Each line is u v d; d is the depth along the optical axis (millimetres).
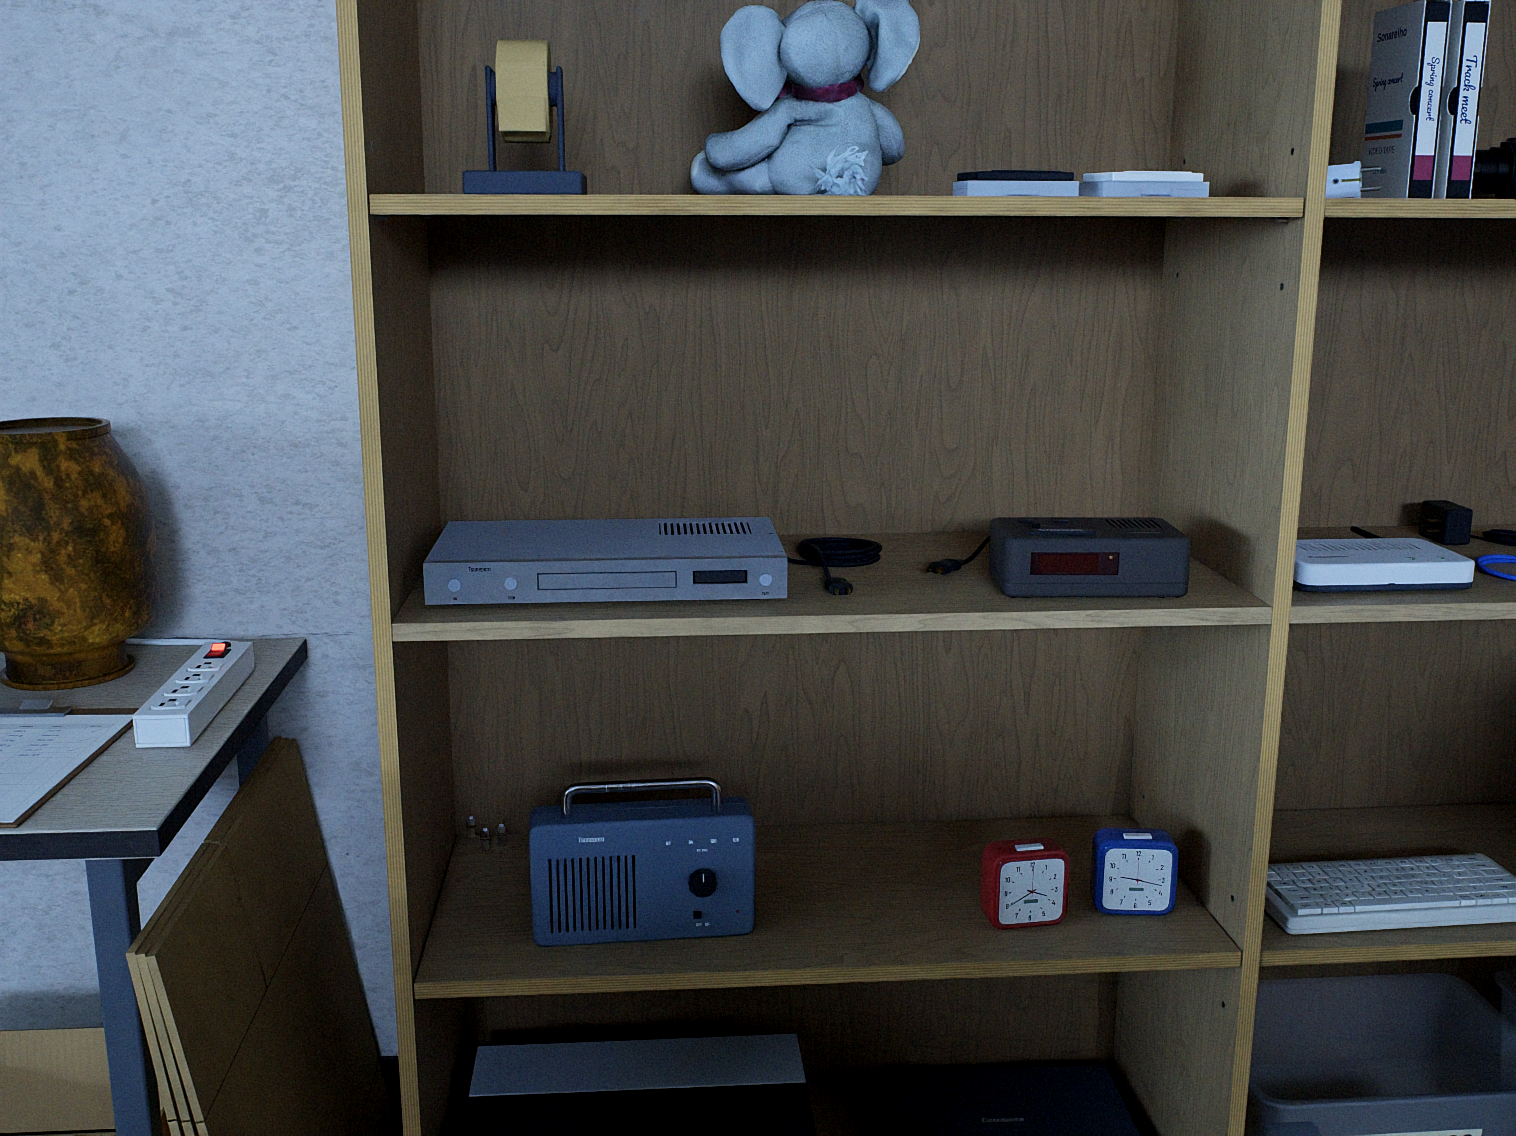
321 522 1811
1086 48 1739
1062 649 1908
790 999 1991
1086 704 1928
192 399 1765
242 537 1807
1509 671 1966
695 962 1572
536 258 1744
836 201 1382
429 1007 1644
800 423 1814
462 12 1676
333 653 1849
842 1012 2002
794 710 1898
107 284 1727
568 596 1494
